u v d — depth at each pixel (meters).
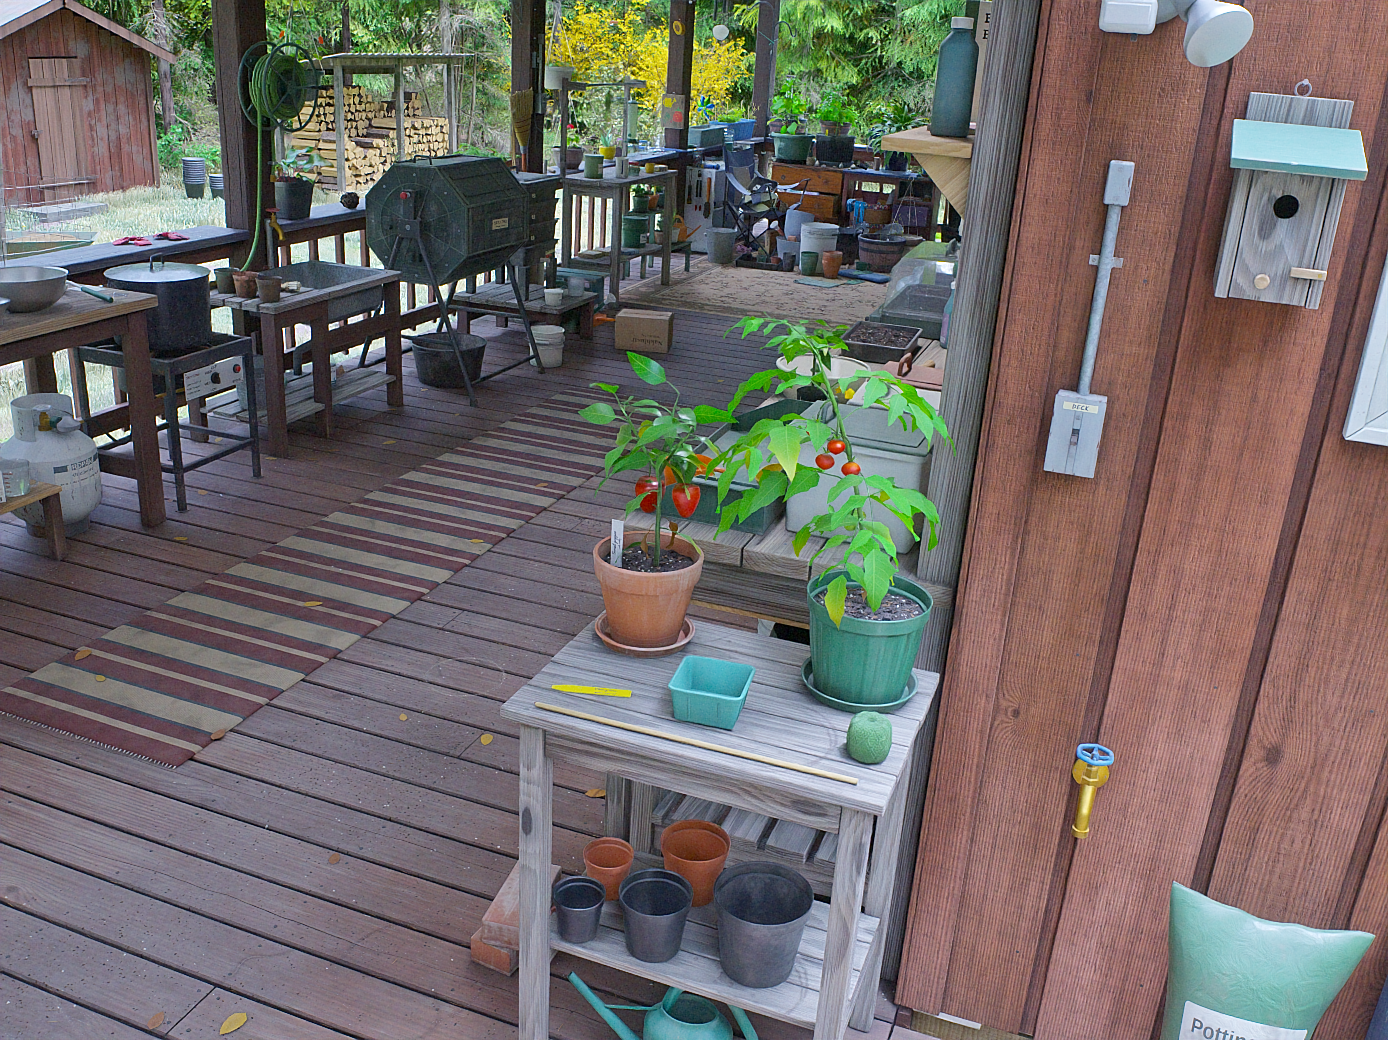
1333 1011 2.045
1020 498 1.939
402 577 4.001
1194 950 1.931
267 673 3.373
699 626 2.167
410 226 5.624
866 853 1.772
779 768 1.763
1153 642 1.950
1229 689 1.931
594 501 4.761
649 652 2.033
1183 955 1.945
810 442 2.197
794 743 1.827
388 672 3.449
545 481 4.914
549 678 1.964
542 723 1.855
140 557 4.038
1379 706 1.858
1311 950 1.884
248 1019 2.222
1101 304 1.794
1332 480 1.779
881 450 2.154
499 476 4.936
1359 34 1.589
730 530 2.273
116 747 3.000
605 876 2.152
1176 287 1.779
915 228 10.755
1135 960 2.145
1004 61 1.808
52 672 3.302
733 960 1.993
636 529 2.267
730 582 2.270
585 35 27.614
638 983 2.373
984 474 1.947
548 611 3.853
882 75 25.333
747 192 9.938
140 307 4.001
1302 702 1.898
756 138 11.652
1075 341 1.844
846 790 1.720
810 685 1.947
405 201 5.596
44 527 4.112
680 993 2.088
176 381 4.373
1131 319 1.805
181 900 2.507
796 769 1.755
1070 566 1.958
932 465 2.048
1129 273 1.786
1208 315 1.766
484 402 5.894
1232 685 1.928
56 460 4.005
